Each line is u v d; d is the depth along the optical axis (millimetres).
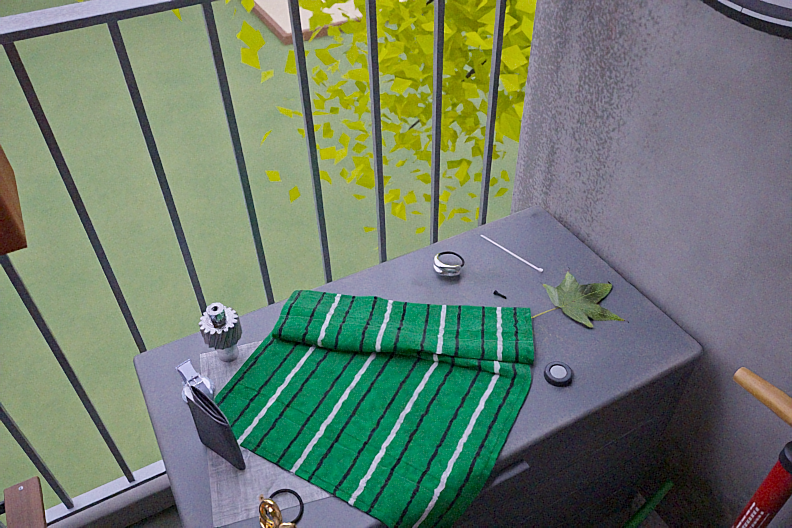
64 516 1239
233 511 830
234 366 1001
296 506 835
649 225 1071
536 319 1063
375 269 1157
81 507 1249
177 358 1016
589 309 1068
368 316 1055
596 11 1016
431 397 949
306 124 989
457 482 854
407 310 1077
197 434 915
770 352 939
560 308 1080
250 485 856
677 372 998
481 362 979
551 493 1069
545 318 1065
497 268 1154
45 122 806
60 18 738
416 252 1189
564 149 1202
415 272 1150
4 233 663
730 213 919
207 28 833
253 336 1047
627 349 1014
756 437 1019
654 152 1008
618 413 999
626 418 1028
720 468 1117
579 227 1242
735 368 1009
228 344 967
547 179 1281
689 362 1000
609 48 1018
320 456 880
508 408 933
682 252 1026
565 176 1227
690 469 1190
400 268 1158
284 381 973
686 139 944
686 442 1174
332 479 856
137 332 1071
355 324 1026
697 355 1005
